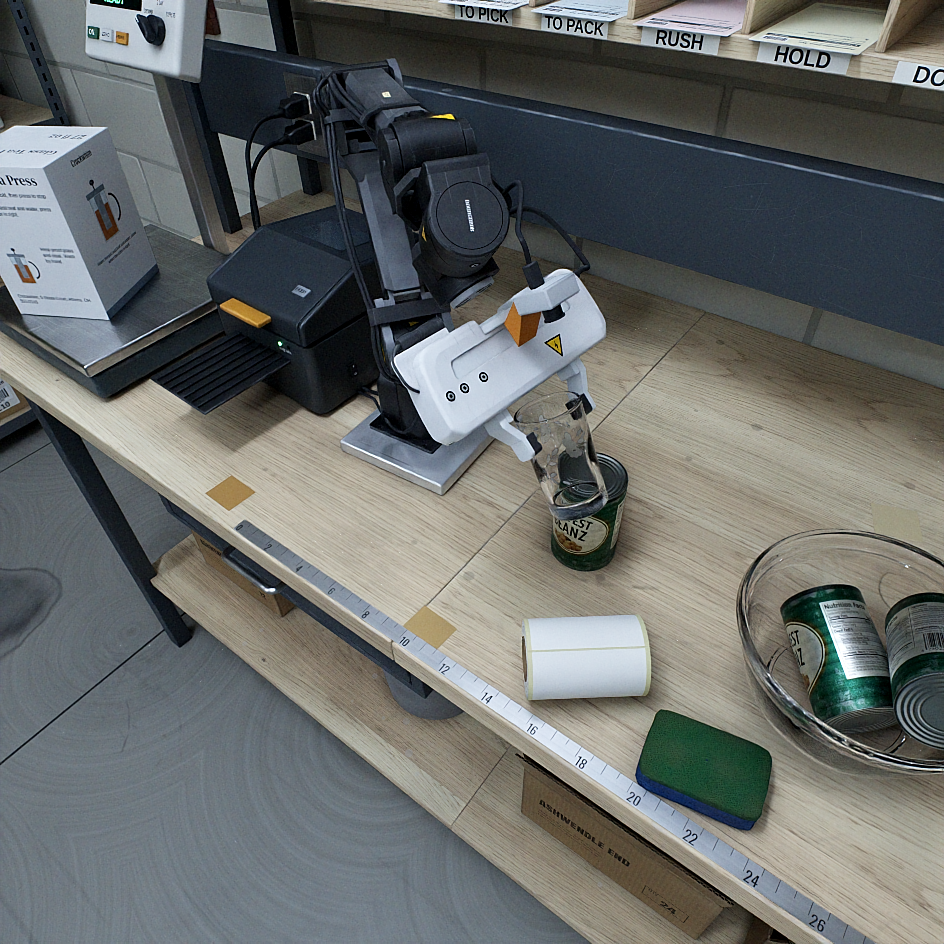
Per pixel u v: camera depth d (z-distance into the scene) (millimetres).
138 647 1732
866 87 819
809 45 593
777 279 760
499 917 1289
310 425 931
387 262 785
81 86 1894
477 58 1112
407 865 1358
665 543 767
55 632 1771
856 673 560
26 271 968
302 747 1536
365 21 1204
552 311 516
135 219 1036
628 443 887
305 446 901
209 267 1111
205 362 899
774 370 989
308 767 1504
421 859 1365
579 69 1020
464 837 1150
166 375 880
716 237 775
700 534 775
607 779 585
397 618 708
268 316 865
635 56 962
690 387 966
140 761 1522
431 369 521
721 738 576
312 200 1463
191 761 1520
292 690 1350
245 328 928
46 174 857
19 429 2367
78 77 1877
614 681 596
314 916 1298
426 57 1169
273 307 860
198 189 1100
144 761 1522
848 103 840
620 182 808
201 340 1059
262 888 1335
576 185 846
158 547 1967
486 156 489
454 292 551
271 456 889
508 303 599
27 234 923
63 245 926
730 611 701
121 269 1017
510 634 690
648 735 581
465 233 486
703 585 725
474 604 717
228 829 1415
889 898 514
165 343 1011
